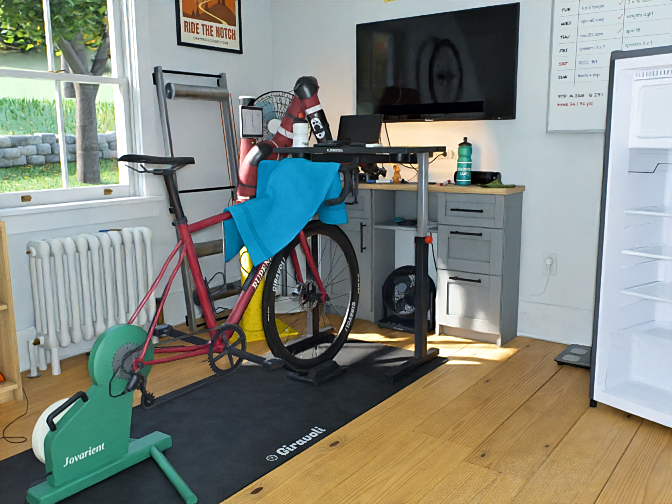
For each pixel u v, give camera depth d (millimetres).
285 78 4136
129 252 3191
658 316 2653
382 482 1985
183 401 2603
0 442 2278
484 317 3258
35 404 2604
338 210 2601
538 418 2425
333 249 3759
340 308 3859
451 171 3551
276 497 1908
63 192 3141
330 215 2623
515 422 2393
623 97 2319
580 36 3047
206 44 3705
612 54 2282
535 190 3292
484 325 3256
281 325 3630
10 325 2578
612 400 2436
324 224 2793
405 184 3440
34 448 1871
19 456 2162
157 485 1970
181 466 2084
